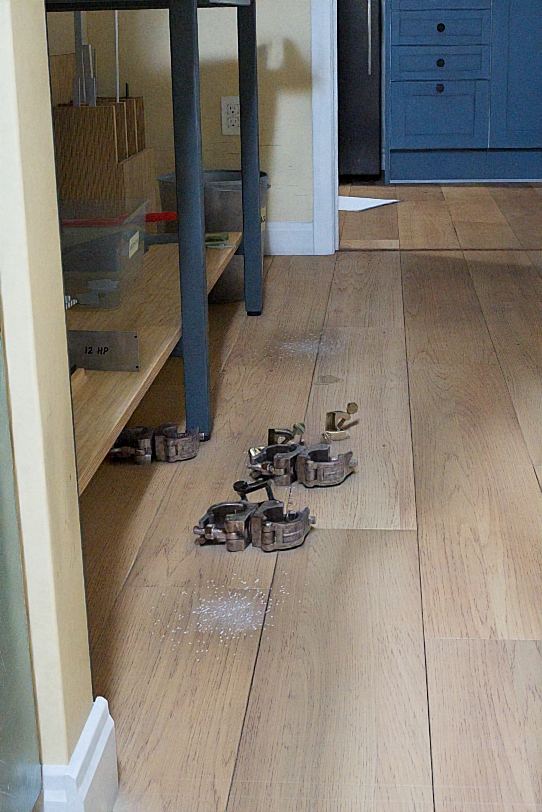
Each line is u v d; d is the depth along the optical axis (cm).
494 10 521.4
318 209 383.2
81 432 159.5
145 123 350.3
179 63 199.0
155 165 385.0
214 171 340.2
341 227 437.1
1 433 92.9
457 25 525.2
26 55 92.2
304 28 369.5
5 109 89.9
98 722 112.9
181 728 129.6
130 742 127.3
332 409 234.3
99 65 377.6
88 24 374.3
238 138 380.5
